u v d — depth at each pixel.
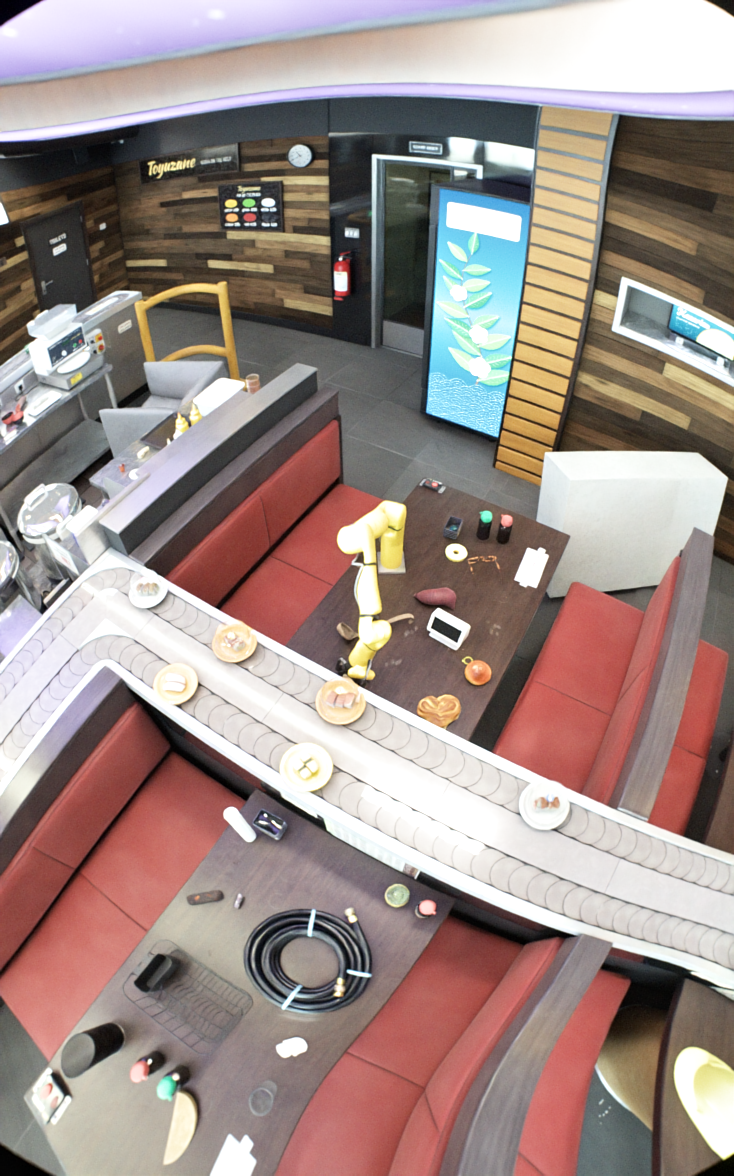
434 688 2.085
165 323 5.862
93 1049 1.123
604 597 2.712
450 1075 1.112
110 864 1.848
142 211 5.060
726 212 1.877
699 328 2.636
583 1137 1.445
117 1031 1.158
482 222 2.889
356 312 5.003
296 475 2.708
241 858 1.669
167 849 1.920
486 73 0.815
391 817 1.479
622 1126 1.462
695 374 2.734
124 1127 1.042
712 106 0.921
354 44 0.879
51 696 1.693
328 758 1.561
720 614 3.196
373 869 1.658
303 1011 1.298
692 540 2.131
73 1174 0.997
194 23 0.384
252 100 1.478
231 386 2.974
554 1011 1.047
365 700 1.680
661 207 2.063
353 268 4.632
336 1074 1.326
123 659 1.790
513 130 2.847
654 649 1.978
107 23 0.385
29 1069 1.549
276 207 4.401
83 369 3.350
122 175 4.681
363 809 1.494
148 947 1.417
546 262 2.692
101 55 0.496
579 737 2.236
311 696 1.720
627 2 0.666
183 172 4.377
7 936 1.370
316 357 5.099
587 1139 1.442
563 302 2.834
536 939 1.659
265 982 1.351
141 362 4.520
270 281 5.192
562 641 2.546
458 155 3.246
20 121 1.482
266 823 1.693
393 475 3.971
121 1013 1.224
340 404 4.557
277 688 1.747
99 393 4.253
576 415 3.458
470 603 2.334
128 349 4.296
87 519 1.995
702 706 2.294
